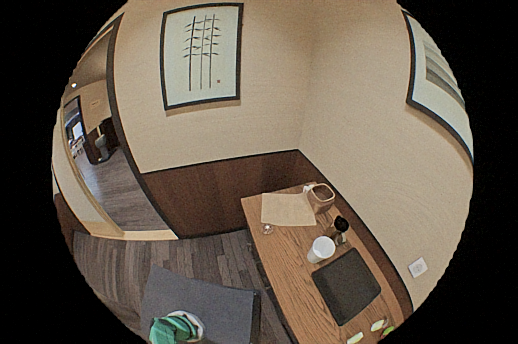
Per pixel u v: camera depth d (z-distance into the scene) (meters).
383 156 0.401
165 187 0.834
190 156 0.783
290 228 0.605
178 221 1.068
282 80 0.695
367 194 0.494
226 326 0.281
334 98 0.589
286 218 0.649
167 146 0.692
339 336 0.149
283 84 0.712
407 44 0.132
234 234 1.392
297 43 0.573
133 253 0.906
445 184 0.139
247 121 0.783
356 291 0.310
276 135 0.899
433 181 0.193
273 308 0.760
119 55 0.267
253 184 1.086
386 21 0.141
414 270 0.173
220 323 0.290
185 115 0.639
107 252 0.710
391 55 0.228
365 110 0.441
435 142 0.176
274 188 1.194
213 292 0.416
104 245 0.756
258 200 0.738
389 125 0.350
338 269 0.415
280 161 1.039
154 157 0.692
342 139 0.605
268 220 0.631
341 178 0.650
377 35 0.228
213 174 0.914
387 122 0.356
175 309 0.290
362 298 0.272
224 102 0.676
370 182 0.476
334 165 0.690
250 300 0.405
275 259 0.481
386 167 0.392
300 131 0.940
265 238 0.561
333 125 0.645
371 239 0.454
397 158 0.340
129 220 1.235
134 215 1.323
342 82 0.509
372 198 0.467
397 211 0.340
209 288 0.429
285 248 0.523
